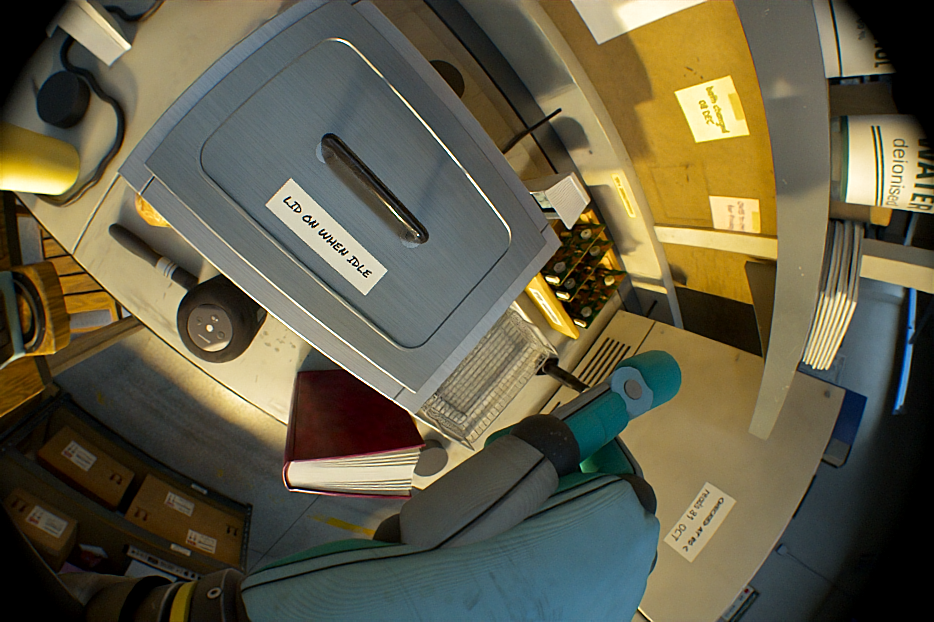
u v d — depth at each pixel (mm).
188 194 145
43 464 497
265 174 166
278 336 412
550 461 68
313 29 143
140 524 716
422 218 223
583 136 470
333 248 201
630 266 682
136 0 152
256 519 1361
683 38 224
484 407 588
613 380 85
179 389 1038
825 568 1144
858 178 91
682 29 214
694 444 400
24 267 189
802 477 238
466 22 375
